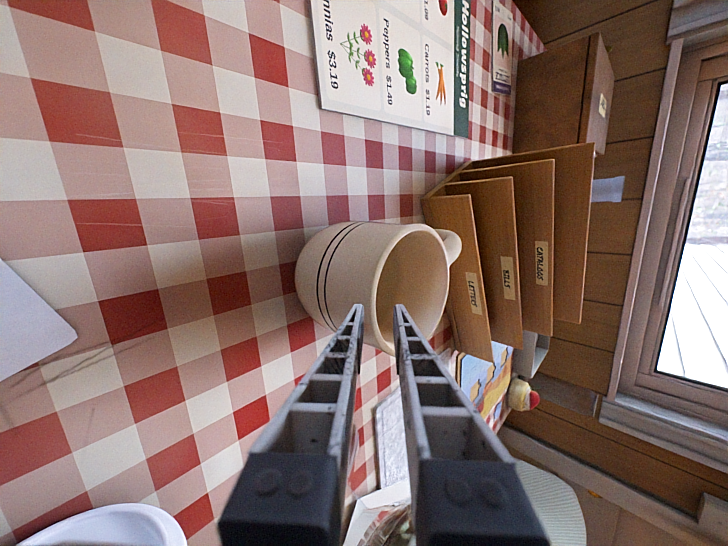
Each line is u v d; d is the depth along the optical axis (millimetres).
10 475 124
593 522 1000
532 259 361
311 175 214
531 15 734
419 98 291
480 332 385
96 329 138
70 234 127
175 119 149
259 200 188
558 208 344
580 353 812
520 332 392
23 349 120
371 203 266
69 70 121
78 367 135
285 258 208
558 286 402
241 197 179
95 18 124
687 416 705
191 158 157
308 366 237
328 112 218
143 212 145
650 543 901
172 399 166
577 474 877
